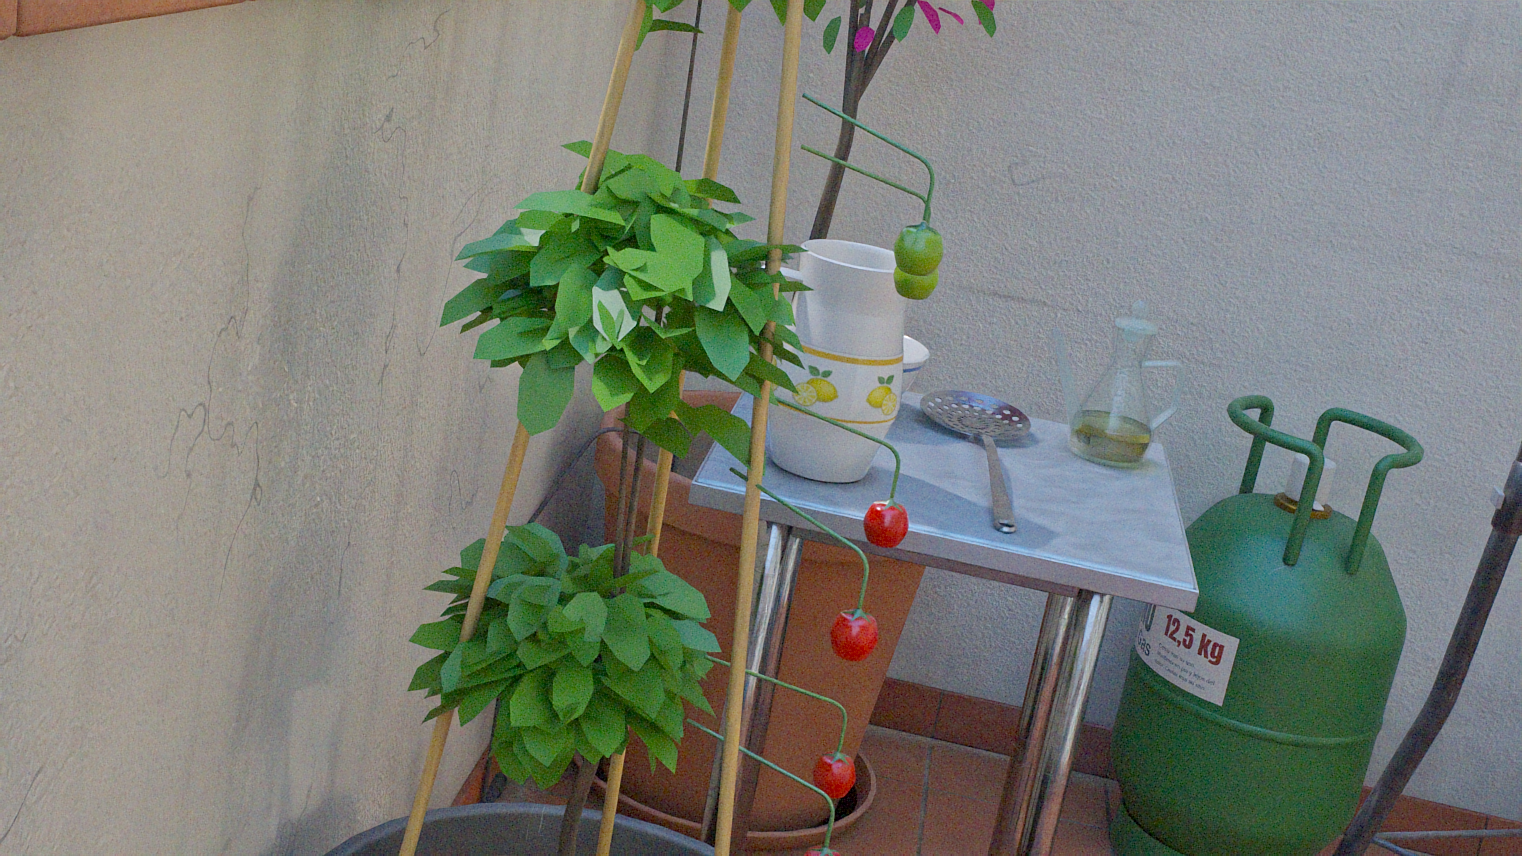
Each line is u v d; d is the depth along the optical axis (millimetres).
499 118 1750
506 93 1757
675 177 1270
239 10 1112
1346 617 2308
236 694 1361
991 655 2702
